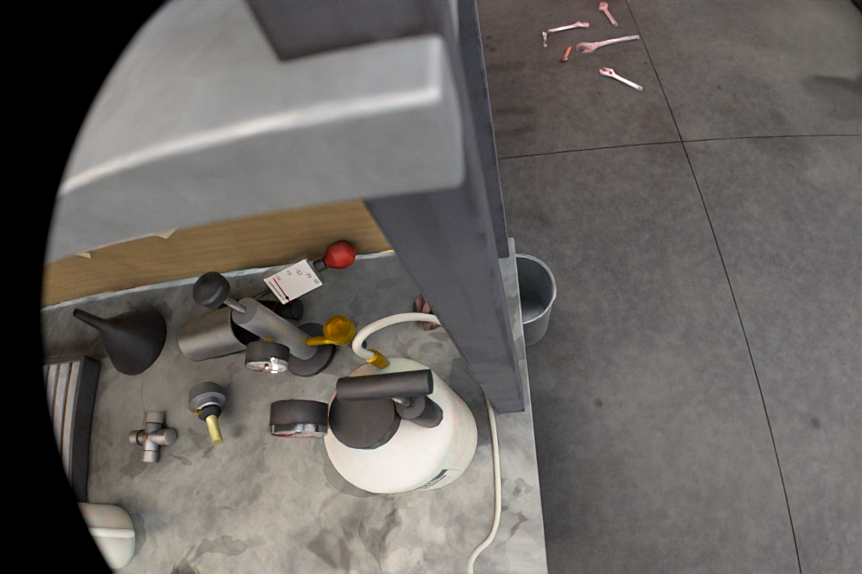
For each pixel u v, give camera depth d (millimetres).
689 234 1707
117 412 636
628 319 1588
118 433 622
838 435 1370
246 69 88
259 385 639
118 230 103
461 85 123
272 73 86
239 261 672
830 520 1270
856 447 1349
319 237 636
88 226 98
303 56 86
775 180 1785
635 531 1316
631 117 1967
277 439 605
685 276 1638
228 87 86
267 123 81
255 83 85
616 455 1409
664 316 1582
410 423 384
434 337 649
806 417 1404
